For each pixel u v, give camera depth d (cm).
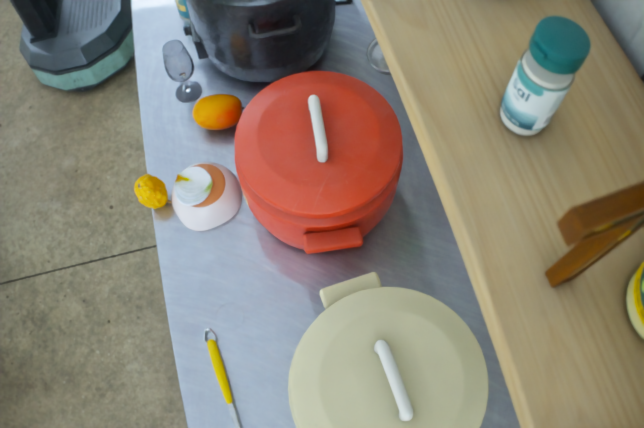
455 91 45.9
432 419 71.5
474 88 46.1
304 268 104.6
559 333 37.3
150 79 123.8
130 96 231.8
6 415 176.0
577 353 36.7
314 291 102.7
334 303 79.9
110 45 218.6
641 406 34.8
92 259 201.0
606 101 45.6
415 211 109.1
